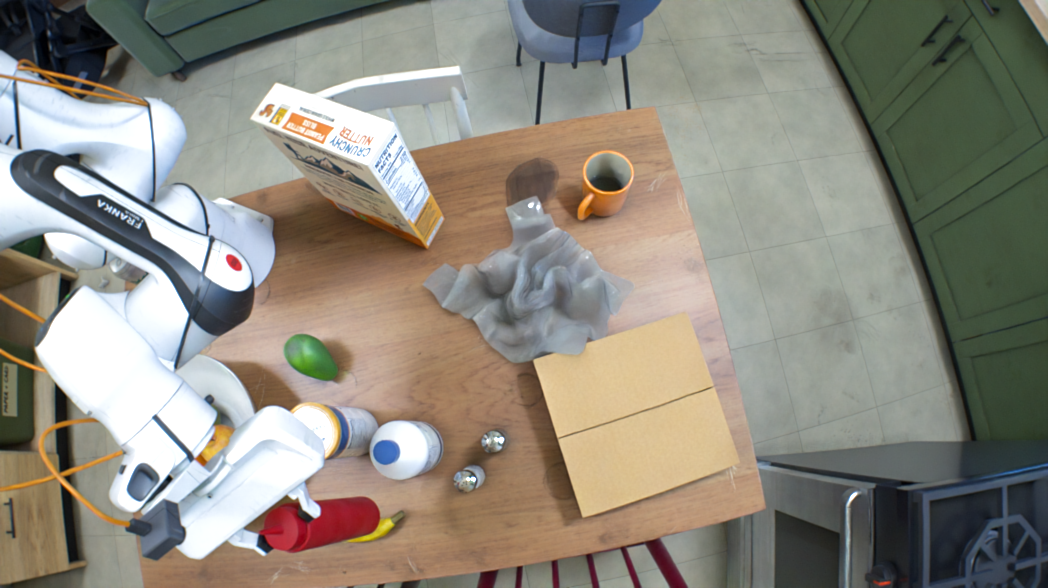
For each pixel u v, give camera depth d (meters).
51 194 0.309
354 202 0.784
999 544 0.547
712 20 1.874
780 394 1.496
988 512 0.593
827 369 1.507
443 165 0.907
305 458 0.446
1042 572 0.556
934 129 1.310
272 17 1.744
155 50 1.663
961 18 1.064
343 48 1.917
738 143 1.722
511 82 1.824
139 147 0.529
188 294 0.401
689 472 0.688
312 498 0.768
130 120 0.517
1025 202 1.029
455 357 0.818
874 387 1.482
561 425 0.714
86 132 0.467
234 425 0.787
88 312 0.348
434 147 0.918
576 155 0.900
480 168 0.902
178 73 1.884
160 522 0.311
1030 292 1.061
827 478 0.882
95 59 1.754
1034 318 1.051
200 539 0.429
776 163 1.697
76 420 0.356
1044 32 0.810
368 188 0.667
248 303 0.458
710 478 0.751
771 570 1.049
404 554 0.741
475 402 0.798
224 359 0.834
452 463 0.775
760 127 1.737
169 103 1.915
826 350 1.523
